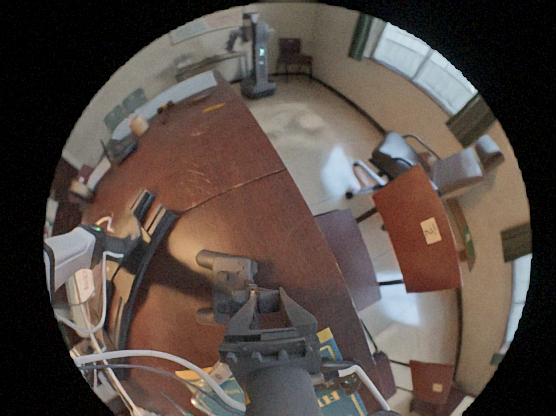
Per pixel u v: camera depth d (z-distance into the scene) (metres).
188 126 0.368
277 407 0.055
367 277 0.567
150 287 0.261
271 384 0.073
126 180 0.313
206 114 0.384
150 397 0.164
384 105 1.090
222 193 0.320
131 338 0.218
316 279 0.293
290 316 0.125
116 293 0.239
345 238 0.593
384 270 1.076
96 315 0.168
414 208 0.360
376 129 1.465
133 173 0.320
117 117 0.670
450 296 1.067
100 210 0.281
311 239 0.308
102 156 0.344
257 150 0.348
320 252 0.304
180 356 0.233
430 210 0.309
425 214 0.329
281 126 1.318
